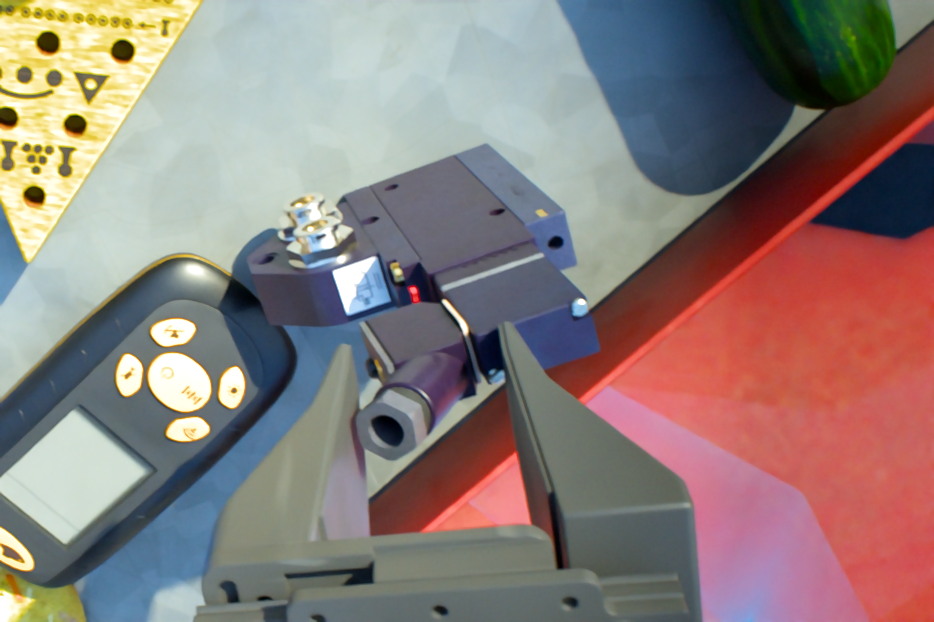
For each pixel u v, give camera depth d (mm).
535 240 320
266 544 230
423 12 376
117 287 412
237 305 389
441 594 207
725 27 377
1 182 378
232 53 381
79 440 405
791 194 361
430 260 330
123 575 456
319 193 380
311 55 381
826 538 440
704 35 378
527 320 286
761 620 454
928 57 359
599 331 392
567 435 237
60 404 397
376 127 390
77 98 368
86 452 407
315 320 361
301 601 214
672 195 398
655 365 414
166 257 389
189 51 381
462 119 389
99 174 396
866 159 343
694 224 402
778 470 430
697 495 434
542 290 294
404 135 391
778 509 436
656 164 394
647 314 375
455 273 319
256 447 435
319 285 353
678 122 389
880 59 348
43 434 402
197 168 395
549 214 328
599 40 379
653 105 387
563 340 287
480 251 323
